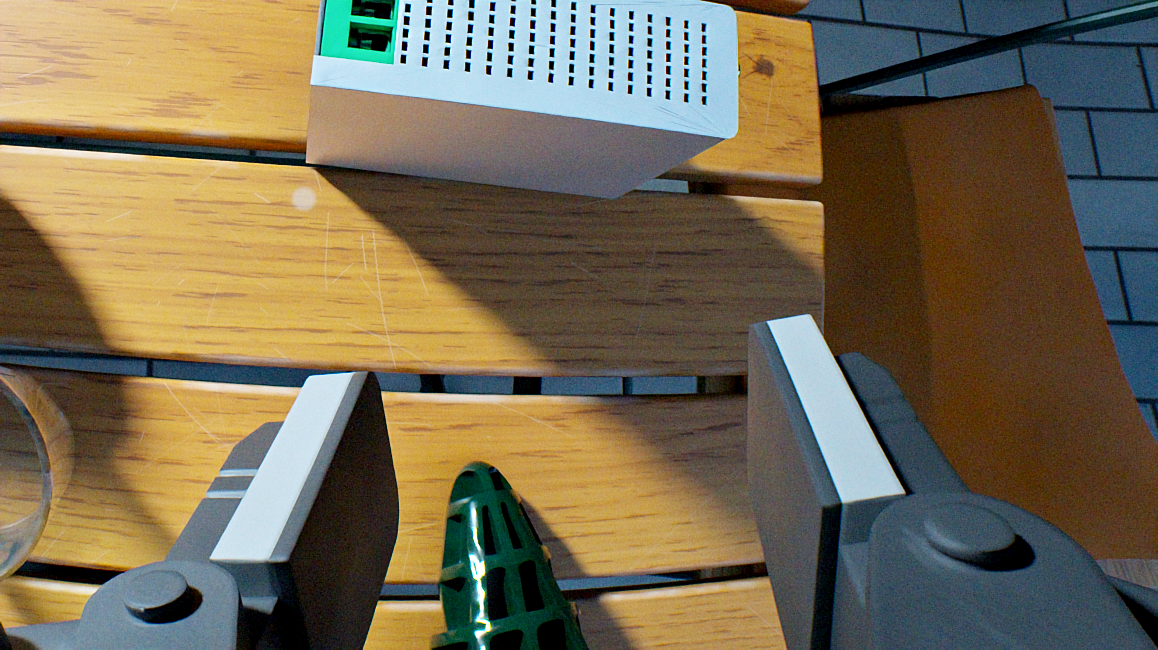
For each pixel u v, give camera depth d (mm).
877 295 529
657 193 306
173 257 298
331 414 96
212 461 287
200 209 301
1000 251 539
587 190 290
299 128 307
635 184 273
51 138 1035
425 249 301
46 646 72
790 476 71
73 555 280
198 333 294
